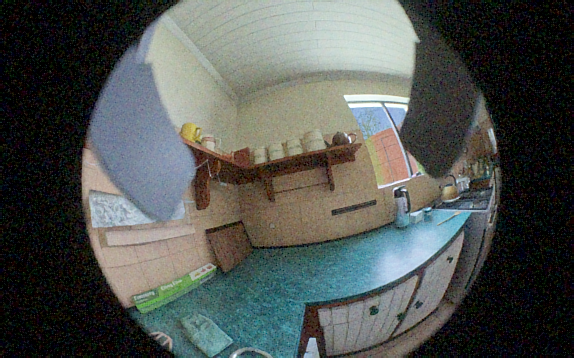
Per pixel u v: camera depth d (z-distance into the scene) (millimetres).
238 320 173
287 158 751
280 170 941
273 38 510
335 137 758
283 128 1014
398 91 838
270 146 844
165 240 288
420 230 407
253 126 1079
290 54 702
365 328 179
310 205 881
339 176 870
